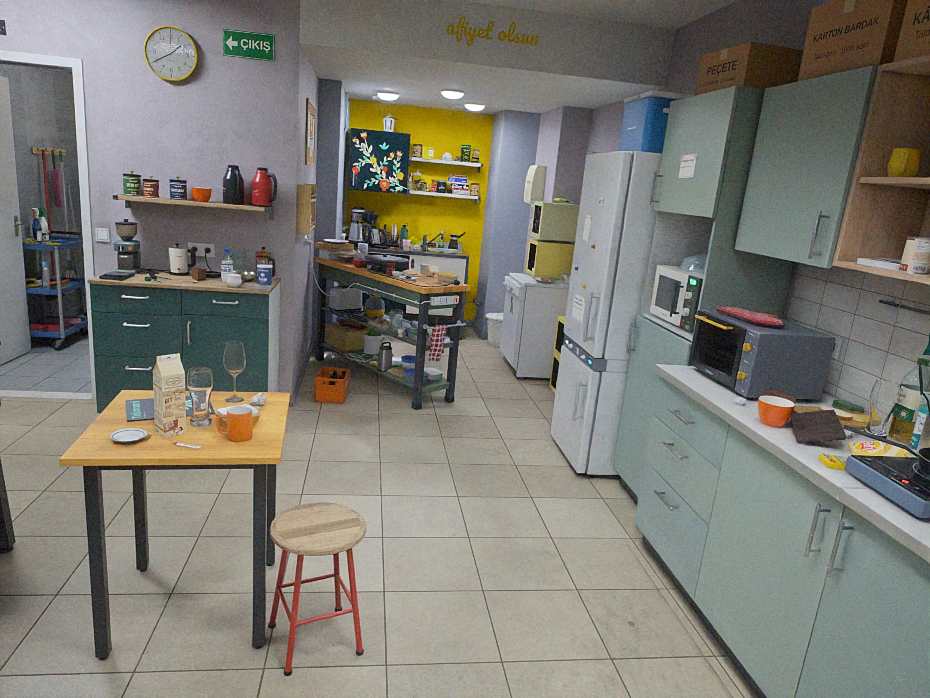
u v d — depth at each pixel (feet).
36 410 13.235
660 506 9.352
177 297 12.246
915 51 6.431
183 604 7.893
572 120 18.729
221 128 13.036
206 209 13.398
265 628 7.612
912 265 6.415
